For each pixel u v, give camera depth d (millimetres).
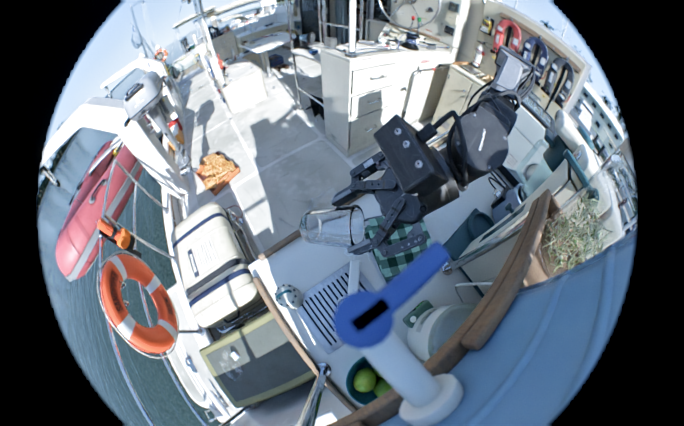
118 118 640
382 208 259
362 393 289
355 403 294
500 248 282
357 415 89
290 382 656
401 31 1540
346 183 1651
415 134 164
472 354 91
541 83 757
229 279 924
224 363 670
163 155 1237
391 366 77
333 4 2211
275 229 1468
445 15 1019
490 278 334
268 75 2697
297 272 443
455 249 439
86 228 529
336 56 1041
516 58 177
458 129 142
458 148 154
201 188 1668
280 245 456
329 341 369
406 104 1607
